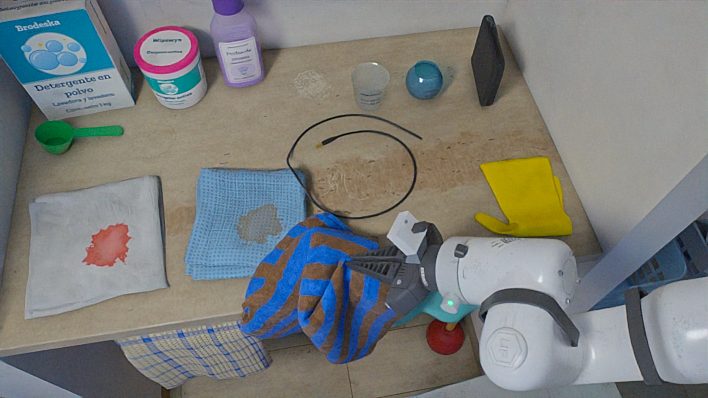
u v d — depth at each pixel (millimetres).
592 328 549
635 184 701
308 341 1585
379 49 1013
